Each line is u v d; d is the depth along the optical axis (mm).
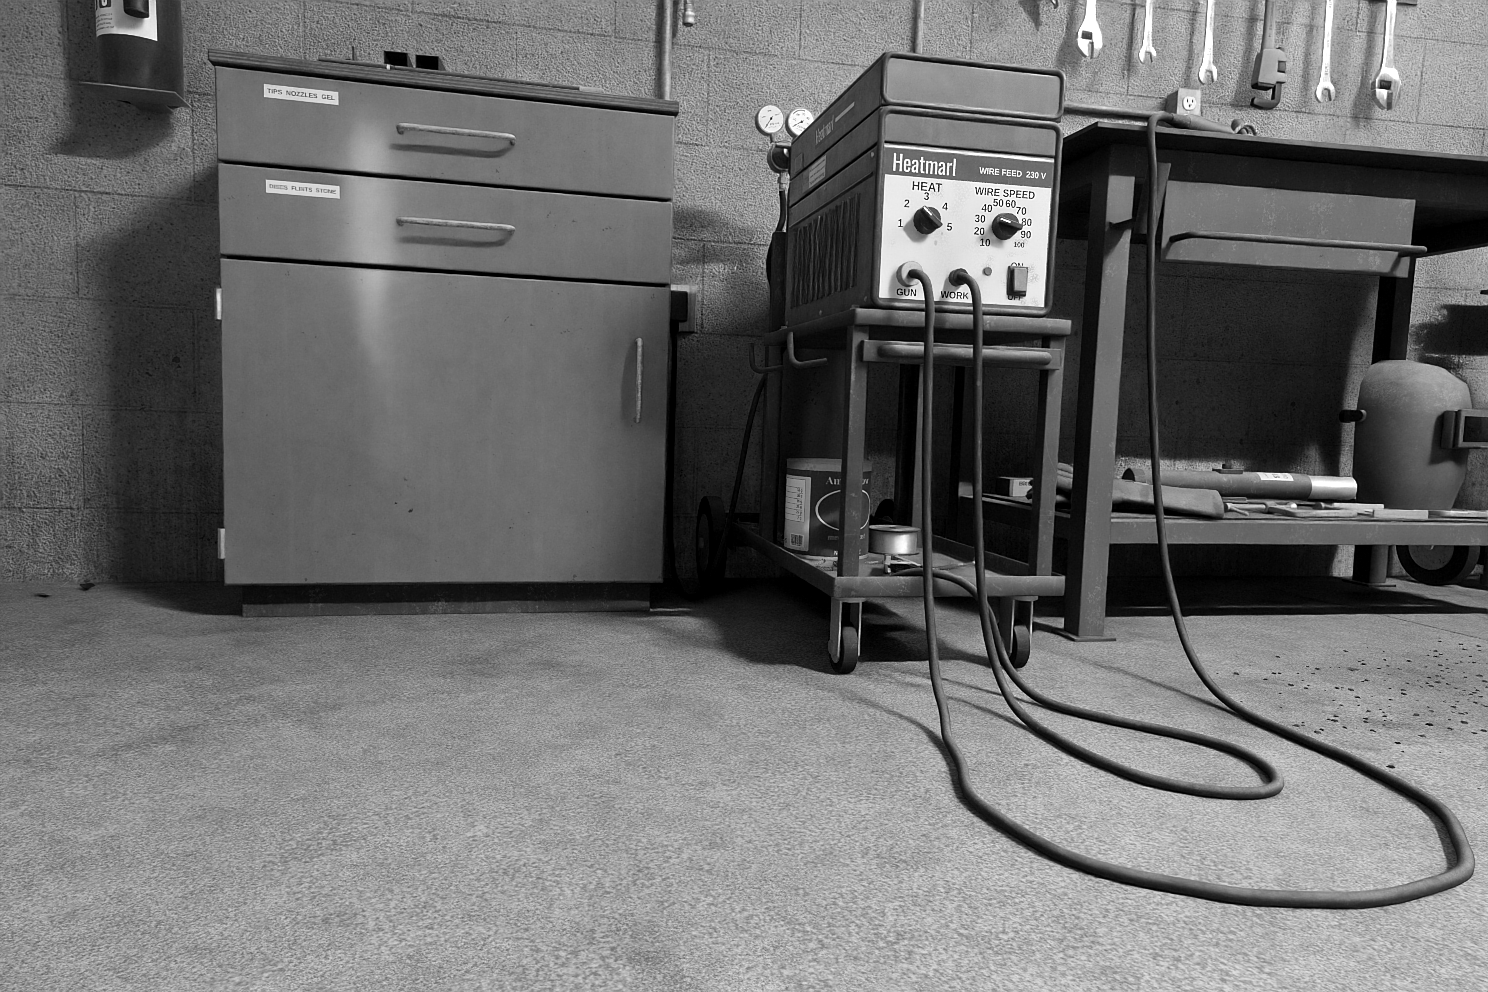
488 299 1701
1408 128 2555
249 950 688
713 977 668
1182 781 1034
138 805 923
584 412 1753
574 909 752
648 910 754
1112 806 991
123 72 1794
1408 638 1862
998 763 1101
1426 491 2136
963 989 665
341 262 1647
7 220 1901
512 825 897
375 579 1701
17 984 646
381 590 1751
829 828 912
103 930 710
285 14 1970
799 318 1723
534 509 1749
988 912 769
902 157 1360
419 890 775
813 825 918
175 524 2008
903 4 2240
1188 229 1717
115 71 1794
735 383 2233
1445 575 2488
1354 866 880
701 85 2158
